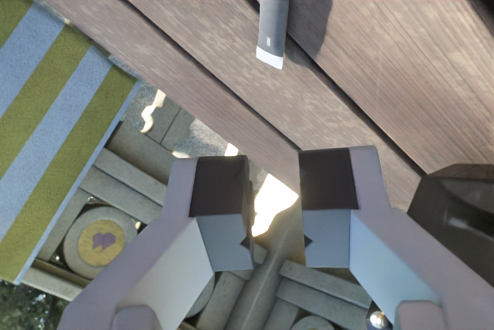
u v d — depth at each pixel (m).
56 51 0.981
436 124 0.202
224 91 0.272
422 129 0.210
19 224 0.969
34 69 0.960
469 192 0.191
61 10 0.278
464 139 0.203
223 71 0.249
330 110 0.233
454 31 0.151
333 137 0.260
